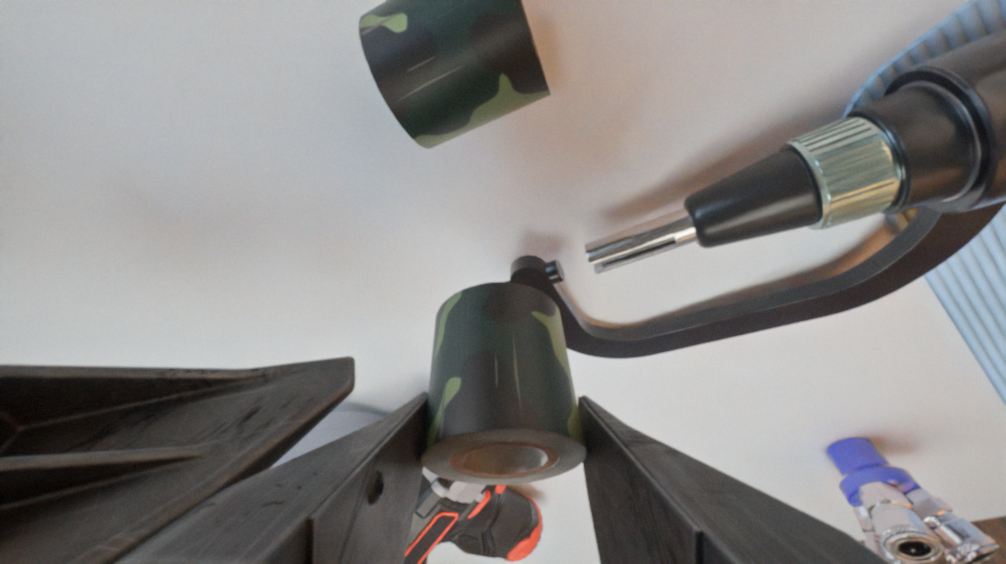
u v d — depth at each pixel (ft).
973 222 0.492
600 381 0.872
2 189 0.689
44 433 0.285
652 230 0.540
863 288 0.590
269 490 0.201
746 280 0.680
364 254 0.712
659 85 0.509
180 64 0.540
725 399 0.875
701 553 0.175
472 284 0.734
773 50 0.477
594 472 0.331
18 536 0.227
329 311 0.807
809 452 0.970
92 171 0.653
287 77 0.540
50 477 0.240
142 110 0.584
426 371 0.899
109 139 0.616
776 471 1.033
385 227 0.673
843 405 0.856
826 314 0.639
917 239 0.521
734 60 0.486
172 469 0.263
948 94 0.385
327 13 0.490
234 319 0.844
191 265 0.761
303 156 0.607
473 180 0.609
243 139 0.598
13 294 0.852
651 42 0.482
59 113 0.597
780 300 0.636
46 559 0.217
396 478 0.294
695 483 0.216
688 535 0.181
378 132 0.575
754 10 0.455
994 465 0.943
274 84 0.546
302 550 0.176
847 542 0.166
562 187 0.604
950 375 0.777
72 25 0.522
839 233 0.614
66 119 0.601
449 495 0.713
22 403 0.280
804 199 0.448
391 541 0.285
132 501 0.244
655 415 0.930
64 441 0.280
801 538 0.168
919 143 0.390
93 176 0.658
